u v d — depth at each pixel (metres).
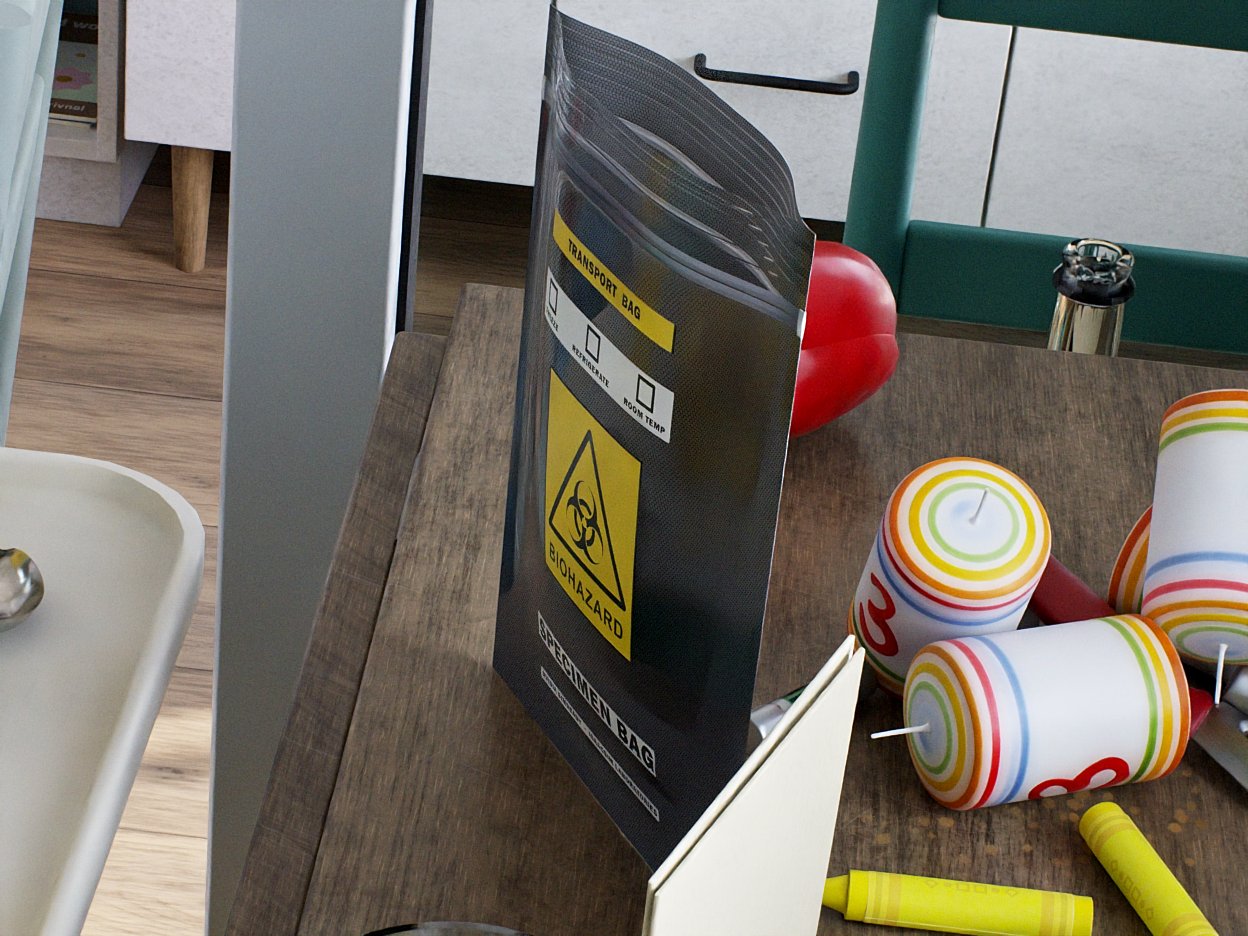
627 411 0.844
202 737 2.241
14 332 1.606
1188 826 0.954
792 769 0.799
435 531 1.060
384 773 0.939
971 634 0.956
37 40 1.257
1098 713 0.934
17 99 1.160
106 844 0.901
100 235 2.902
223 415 1.751
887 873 0.896
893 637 0.971
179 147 2.791
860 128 1.456
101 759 0.923
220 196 2.996
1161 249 1.475
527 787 0.940
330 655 1.034
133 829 2.142
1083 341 1.298
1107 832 0.925
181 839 2.138
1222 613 0.945
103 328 2.749
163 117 2.731
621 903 0.896
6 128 1.162
